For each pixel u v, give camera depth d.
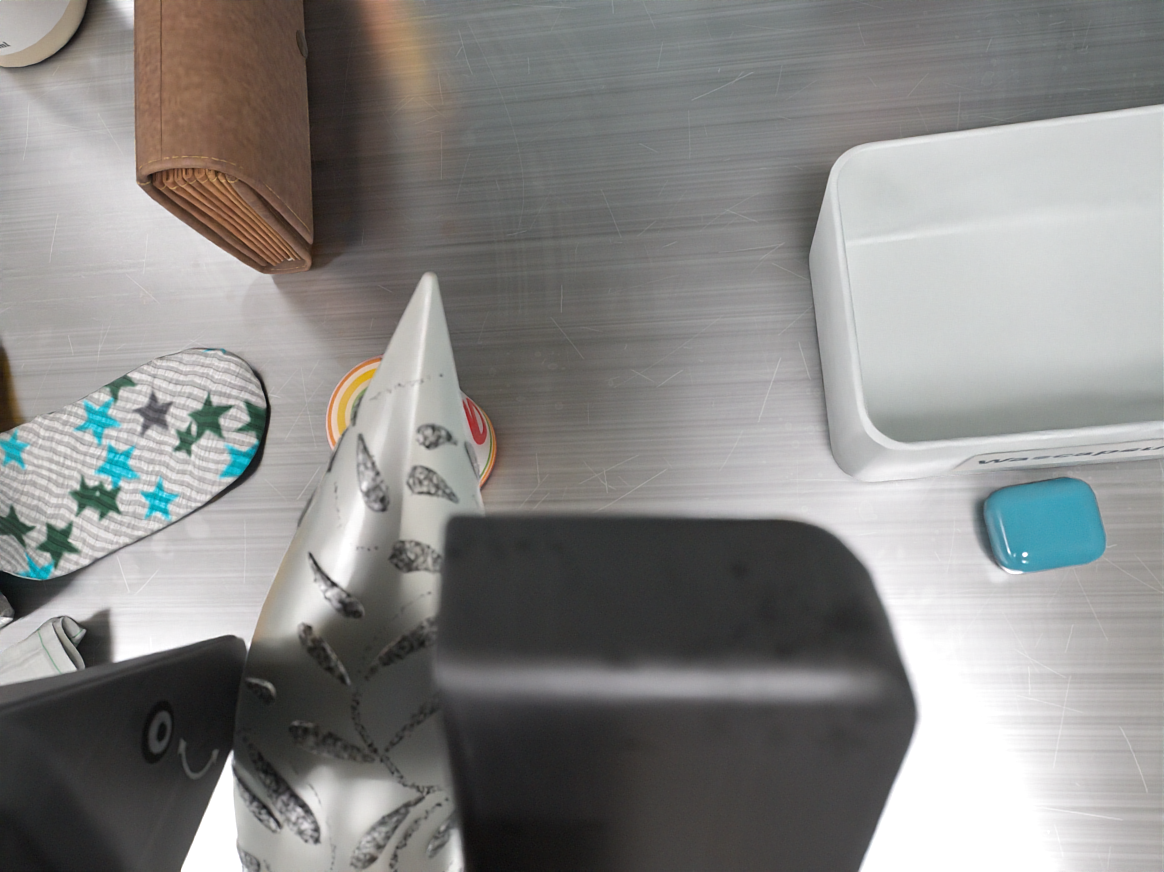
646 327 0.390
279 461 0.406
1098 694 0.336
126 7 0.467
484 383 0.397
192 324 0.426
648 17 0.418
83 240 0.444
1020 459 0.319
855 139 0.391
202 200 0.350
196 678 0.132
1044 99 0.381
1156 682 0.334
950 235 0.374
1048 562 0.331
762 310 0.383
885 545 0.358
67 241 0.445
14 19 0.438
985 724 0.340
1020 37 0.388
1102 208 0.364
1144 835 0.325
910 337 0.368
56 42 0.461
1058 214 0.367
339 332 0.413
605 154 0.408
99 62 0.463
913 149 0.313
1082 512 0.330
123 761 0.113
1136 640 0.337
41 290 0.443
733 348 0.382
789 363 0.377
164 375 0.417
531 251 0.405
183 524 0.407
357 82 0.436
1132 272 0.359
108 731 0.110
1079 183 0.347
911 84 0.392
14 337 0.440
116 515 0.408
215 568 0.401
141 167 0.326
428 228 0.415
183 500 0.404
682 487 0.375
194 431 0.405
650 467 0.378
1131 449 0.312
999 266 0.368
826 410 0.371
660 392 0.384
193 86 0.328
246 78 0.343
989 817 0.334
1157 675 0.334
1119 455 0.324
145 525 0.404
